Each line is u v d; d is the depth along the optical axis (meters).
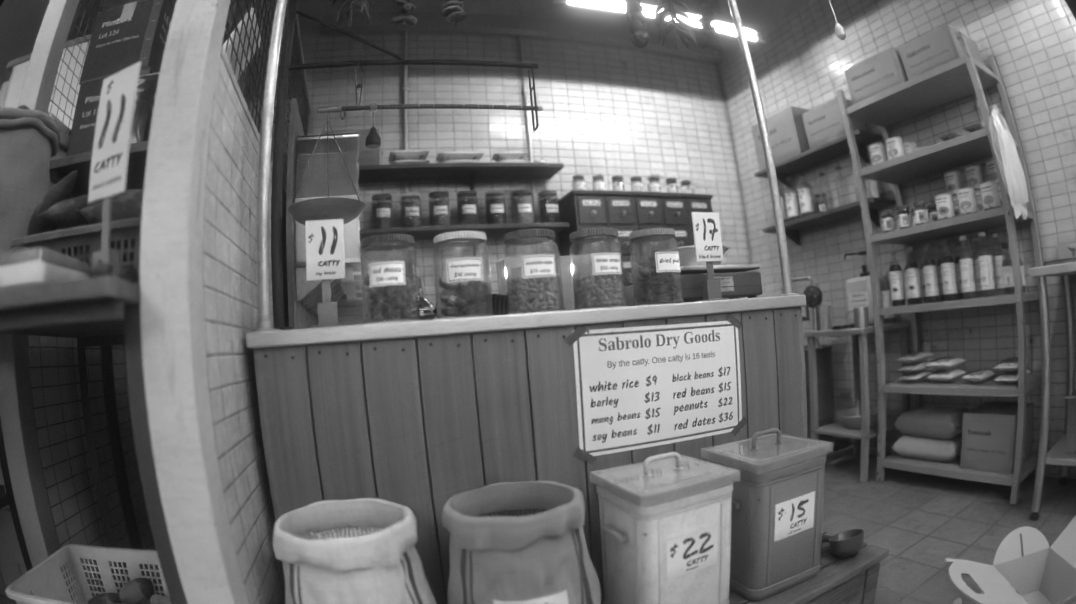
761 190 3.313
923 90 1.746
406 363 1.033
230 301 0.865
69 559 0.822
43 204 0.641
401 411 1.025
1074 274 1.307
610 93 3.271
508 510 1.016
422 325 1.037
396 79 2.881
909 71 1.750
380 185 2.830
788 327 1.310
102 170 0.578
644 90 3.348
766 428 1.273
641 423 1.168
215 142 0.746
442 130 2.945
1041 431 1.172
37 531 0.791
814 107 2.736
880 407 2.082
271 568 0.890
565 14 3.223
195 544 0.599
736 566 1.008
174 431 0.605
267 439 0.943
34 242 0.624
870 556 1.002
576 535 0.857
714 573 0.905
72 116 1.290
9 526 0.820
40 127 0.705
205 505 0.610
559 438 1.113
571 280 1.527
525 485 1.013
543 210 2.922
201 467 0.613
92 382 1.249
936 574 1.123
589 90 3.229
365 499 0.927
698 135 3.447
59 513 0.910
